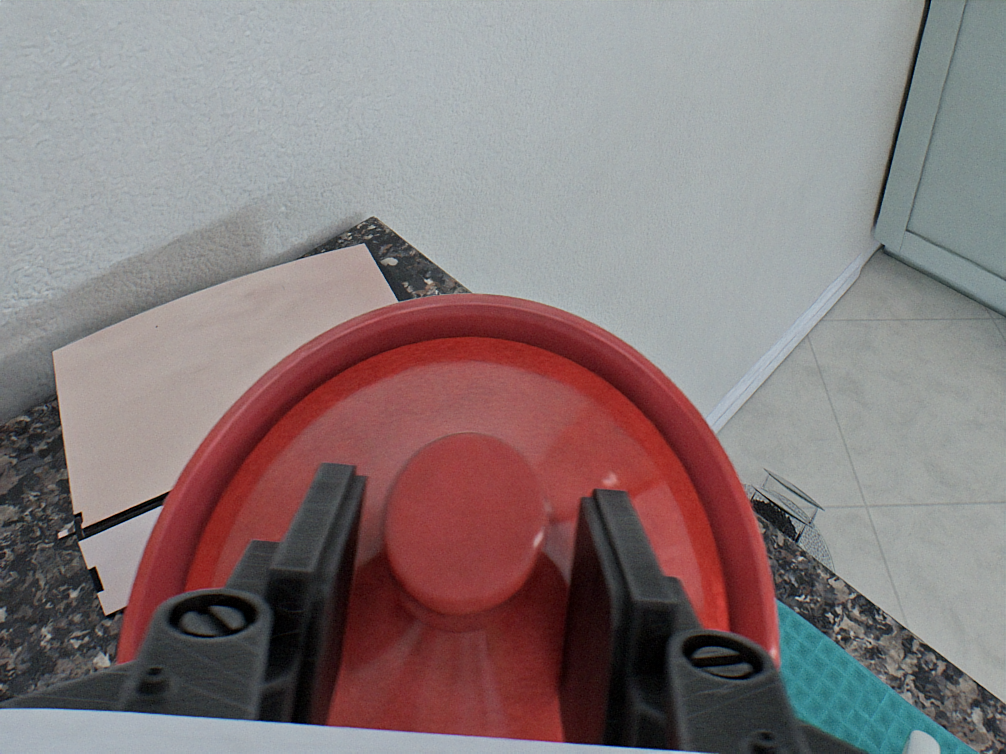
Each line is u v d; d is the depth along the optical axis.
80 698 0.085
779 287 1.612
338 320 0.546
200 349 0.522
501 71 0.821
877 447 1.586
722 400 1.583
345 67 0.680
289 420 0.181
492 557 0.112
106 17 0.529
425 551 0.112
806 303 1.768
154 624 0.090
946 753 0.411
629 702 0.099
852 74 1.521
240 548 0.160
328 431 0.172
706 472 0.186
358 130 0.712
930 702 0.431
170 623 0.094
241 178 0.642
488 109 0.825
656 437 0.187
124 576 0.445
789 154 1.427
